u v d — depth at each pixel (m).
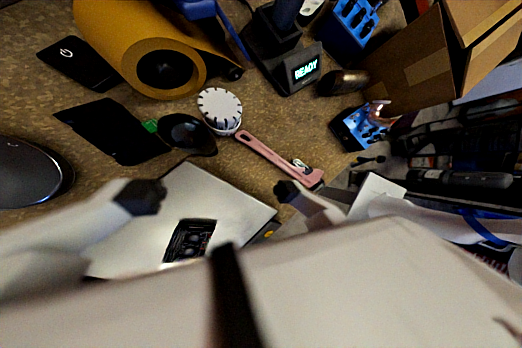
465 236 0.317
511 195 0.720
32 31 0.142
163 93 0.172
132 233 0.170
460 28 0.178
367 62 0.263
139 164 0.194
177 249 0.179
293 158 0.283
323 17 0.250
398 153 1.684
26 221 0.165
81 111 0.150
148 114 0.187
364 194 0.501
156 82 0.159
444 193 0.941
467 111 2.091
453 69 0.327
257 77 0.228
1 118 0.145
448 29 0.288
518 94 1.840
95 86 0.157
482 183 0.781
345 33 0.227
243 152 0.243
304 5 0.221
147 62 0.132
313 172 0.278
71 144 0.167
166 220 0.181
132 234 0.171
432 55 0.207
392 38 0.218
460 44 0.185
